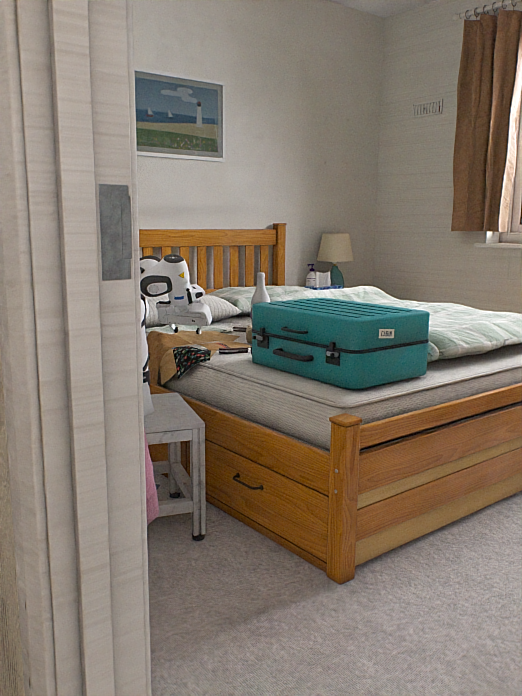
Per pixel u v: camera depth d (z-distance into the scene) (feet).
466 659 4.987
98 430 2.069
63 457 2.051
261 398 6.961
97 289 1.993
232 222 12.695
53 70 1.829
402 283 14.805
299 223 13.770
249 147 12.670
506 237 13.156
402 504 6.497
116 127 1.991
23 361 1.959
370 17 14.119
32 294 1.927
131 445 2.199
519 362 7.959
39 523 2.053
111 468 2.165
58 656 2.150
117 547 2.227
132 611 2.306
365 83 14.331
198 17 11.553
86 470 2.065
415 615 5.546
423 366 6.906
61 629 2.142
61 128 1.849
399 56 14.167
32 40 1.801
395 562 6.416
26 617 2.181
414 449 6.479
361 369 6.304
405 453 6.397
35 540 2.069
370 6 13.646
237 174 12.593
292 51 12.956
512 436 7.642
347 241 13.615
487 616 5.538
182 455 8.084
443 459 6.824
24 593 2.168
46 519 2.063
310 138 13.595
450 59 13.191
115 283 2.070
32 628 2.161
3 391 2.097
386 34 14.375
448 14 13.111
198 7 11.523
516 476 7.890
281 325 7.029
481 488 7.392
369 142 14.691
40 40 1.814
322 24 13.323
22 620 2.224
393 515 6.432
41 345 1.951
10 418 2.069
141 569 2.302
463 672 4.842
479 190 12.610
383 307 7.120
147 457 3.310
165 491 8.084
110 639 2.220
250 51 12.342
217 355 8.001
